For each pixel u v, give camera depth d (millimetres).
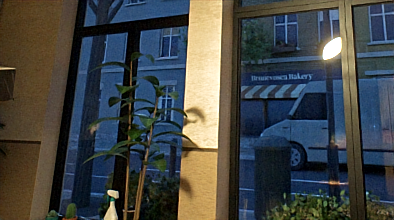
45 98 3005
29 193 2818
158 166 2064
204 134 2345
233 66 2547
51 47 3128
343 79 2224
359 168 2067
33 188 2815
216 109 2355
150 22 2947
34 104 3039
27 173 2878
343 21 2313
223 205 2268
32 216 2778
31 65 3174
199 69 2481
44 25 3236
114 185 2698
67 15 3239
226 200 2302
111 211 2477
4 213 2871
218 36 2485
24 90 3131
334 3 2366
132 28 3007
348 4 2327
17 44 3320
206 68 2460
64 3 3227
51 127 2990
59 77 3103
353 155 2096
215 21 2524
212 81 2417
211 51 2478
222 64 2449
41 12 3296
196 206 2246
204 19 2565
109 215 2471
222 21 2514
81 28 3249
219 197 2241
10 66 3283
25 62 3215
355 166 2077
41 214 2838
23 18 3378
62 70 3135
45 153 2922
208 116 2365
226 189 2317
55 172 2957
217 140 2299
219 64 2428
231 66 2547
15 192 2880
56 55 3103
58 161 2973
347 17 2309
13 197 2875
